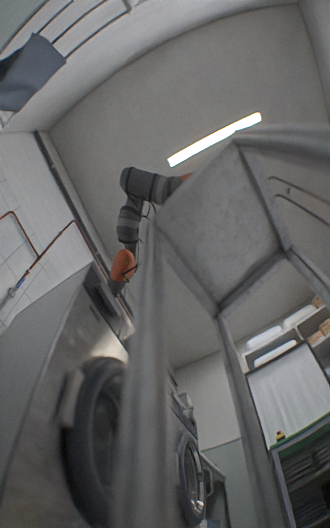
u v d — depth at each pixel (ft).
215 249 2.037
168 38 4.586
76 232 6.111
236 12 4.016
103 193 6.968
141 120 5.916
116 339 2.331
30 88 1.664
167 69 5.173
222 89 5.382
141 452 0.451
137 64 5.095
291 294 8.934
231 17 4.195
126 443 0.508
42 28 1.447
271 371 6.218
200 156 6.411
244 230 1.942
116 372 1.840
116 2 2.258
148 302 0.950
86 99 5.531
